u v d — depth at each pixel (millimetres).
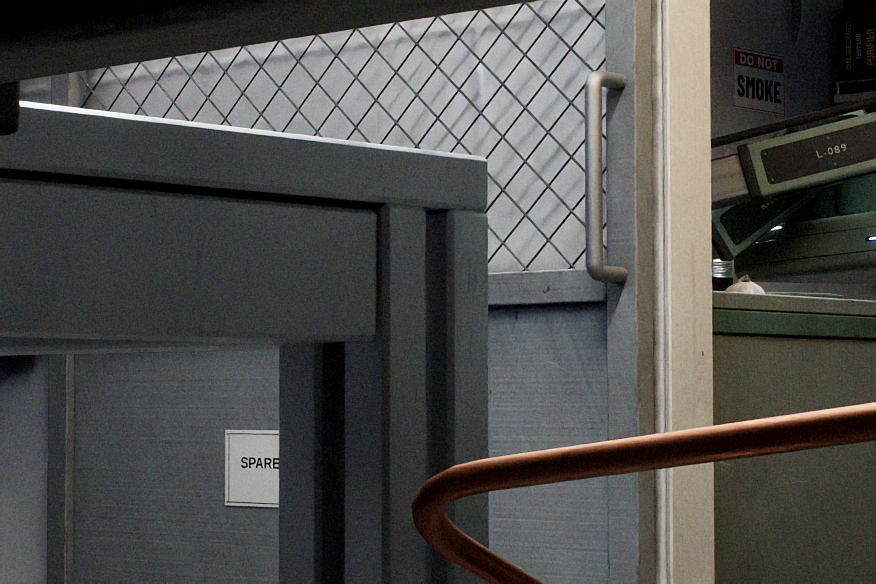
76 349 649
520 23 2494
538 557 2401
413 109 2597
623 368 2321
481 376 586
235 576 2713
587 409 2366
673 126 2360
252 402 2706
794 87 5347
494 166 2511
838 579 2687
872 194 3394
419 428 568
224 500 2731
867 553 2738
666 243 2350
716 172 3206
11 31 356
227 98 2808
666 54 2360
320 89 2699
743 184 3194
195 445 2770
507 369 2441
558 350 2395
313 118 2705
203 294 519
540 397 2409
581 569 2362
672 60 2364
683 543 2344
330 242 550
